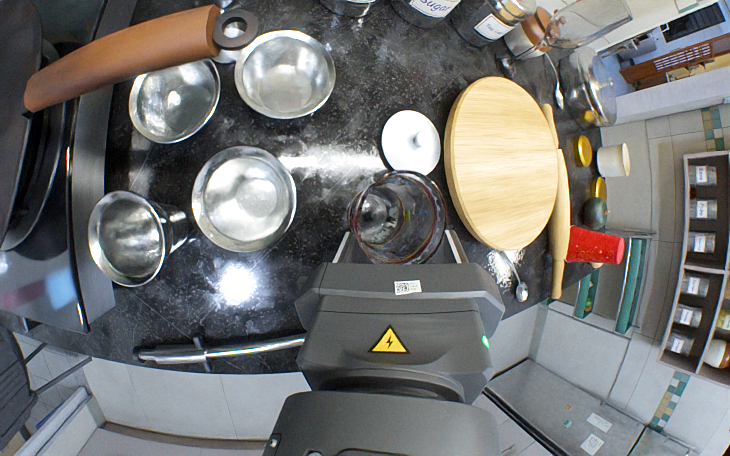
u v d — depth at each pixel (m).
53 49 0.127
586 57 0.295
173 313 0.221
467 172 0.251
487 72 0.311
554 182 0.288
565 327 1.145
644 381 0.445
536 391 1.004
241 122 0.243
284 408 0.065
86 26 0.136
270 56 0.230
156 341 0.214
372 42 0.274
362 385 0.072
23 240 0.120
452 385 0.064
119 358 0.201
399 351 0.080
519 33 0.285
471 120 0.255
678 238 0.483
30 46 0.086
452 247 0.150
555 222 0.303
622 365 0.628
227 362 0.230
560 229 0.296
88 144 0.164
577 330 1.041
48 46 0.125
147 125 0.191
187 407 0.939
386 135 0.261
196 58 0.074
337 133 0.262
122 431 0.786
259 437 1.005
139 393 0.885
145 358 0.194
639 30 0.224
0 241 0.079
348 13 0.262
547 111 0.303
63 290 0.129
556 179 0.289
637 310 0.654
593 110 0.314
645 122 0.673
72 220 0.139
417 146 0.260
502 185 0.262
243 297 0.237
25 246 0.120
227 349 0.216
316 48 0.217
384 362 0.073
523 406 0.928
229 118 0.241
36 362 0.715
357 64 0.269
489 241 0.256
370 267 0.130
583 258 0.302
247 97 0.203
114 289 0.207
